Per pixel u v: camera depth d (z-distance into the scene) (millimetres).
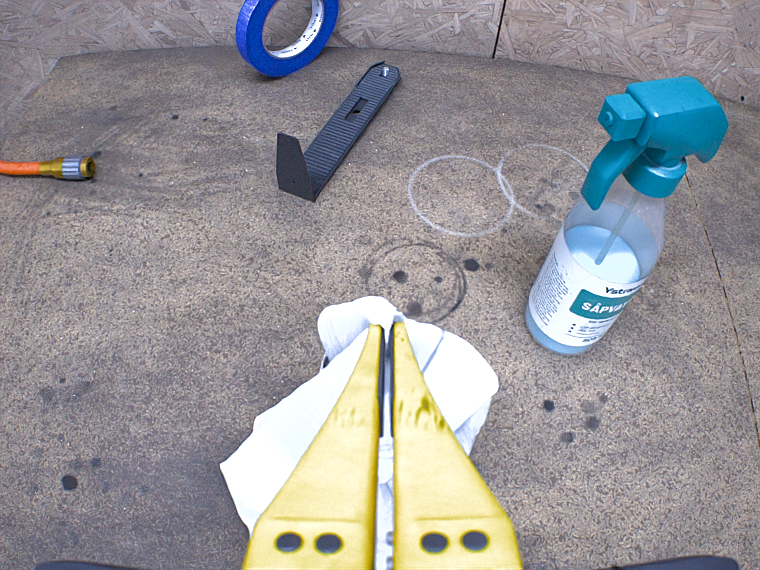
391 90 558
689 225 502
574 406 399
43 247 449
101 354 400
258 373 401
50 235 457
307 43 574
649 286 460
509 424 390
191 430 374
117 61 598
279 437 312
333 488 101
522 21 580
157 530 334
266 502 323
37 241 453
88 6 555
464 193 503
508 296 447
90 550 320
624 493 363
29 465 346
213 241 461
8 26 564
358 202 491
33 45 594
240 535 338
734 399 405
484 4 566
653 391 407
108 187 489
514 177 518
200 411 382
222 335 415
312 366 407
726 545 339
